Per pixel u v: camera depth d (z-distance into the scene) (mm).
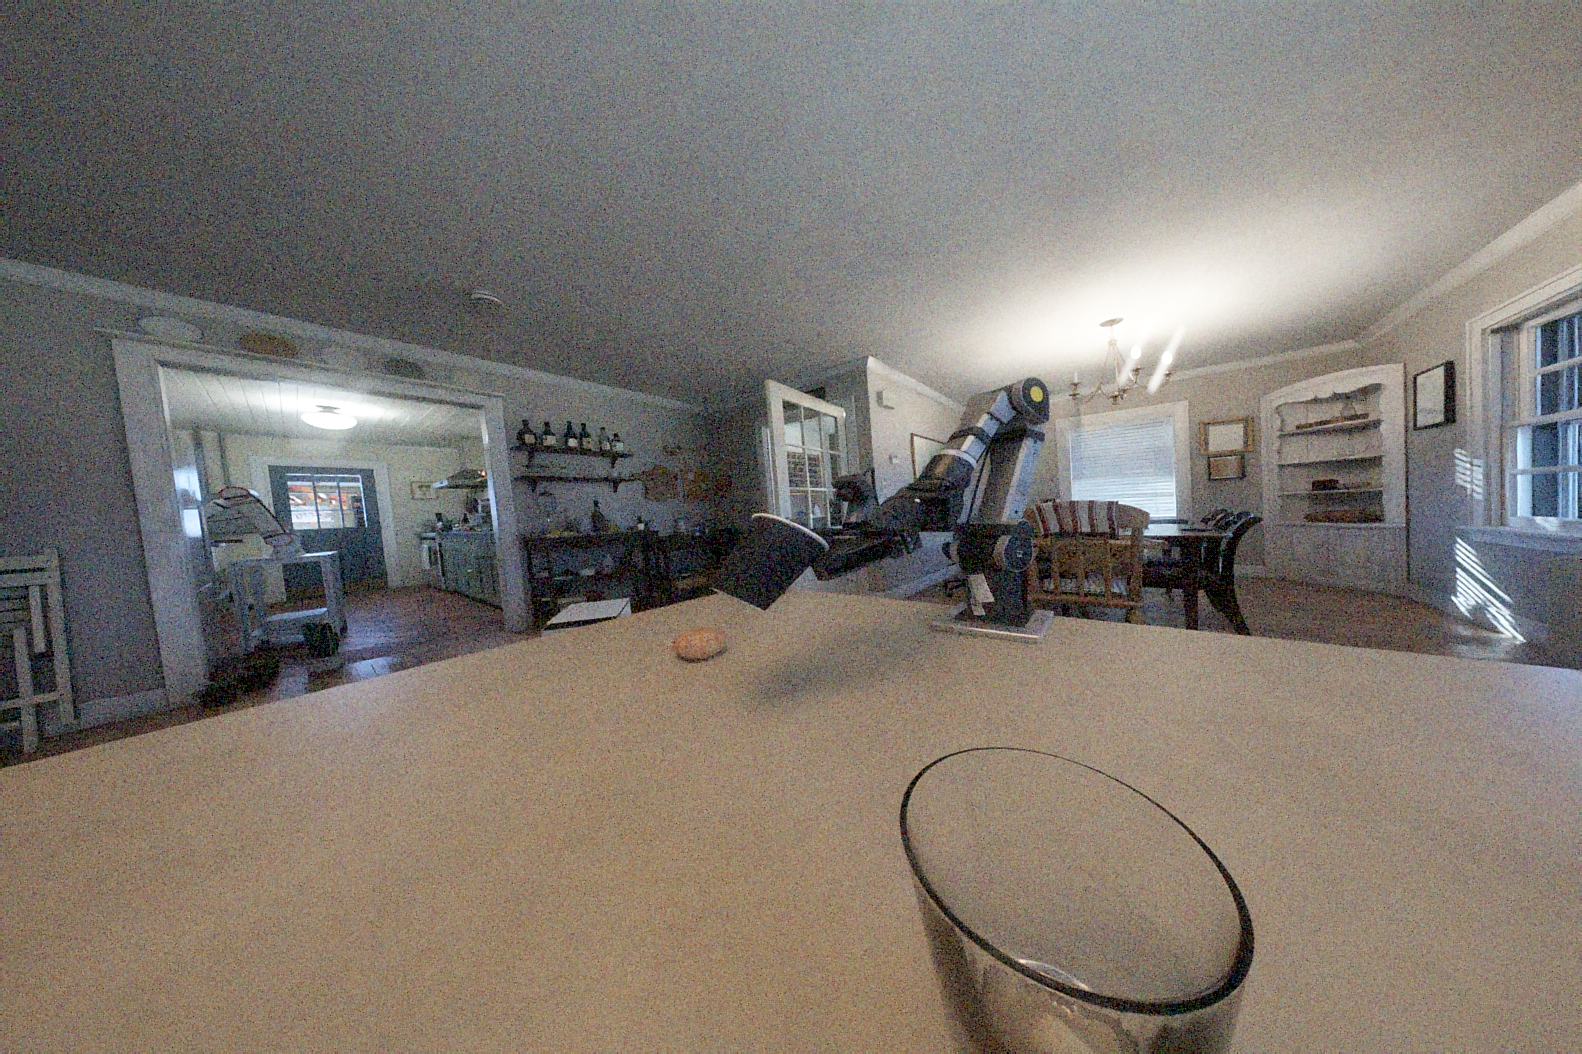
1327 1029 127
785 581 328
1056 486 4295
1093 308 2317
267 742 332
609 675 441
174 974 158
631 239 1569
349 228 1445
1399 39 986
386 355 2343
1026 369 3342
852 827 216
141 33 863
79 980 158
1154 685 361
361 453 4961
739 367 2996
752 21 891
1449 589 2297
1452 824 200
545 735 323
